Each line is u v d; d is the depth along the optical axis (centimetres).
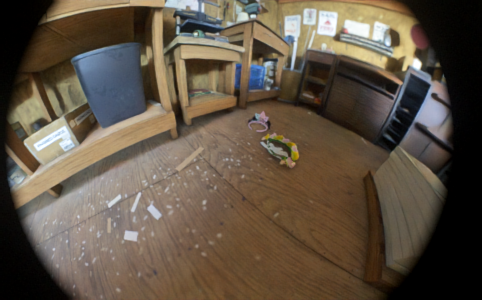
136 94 42.4
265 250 21.7
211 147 59.7
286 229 26.3
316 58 95.2
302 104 166.7
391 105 41.7
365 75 71.0
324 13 69.9
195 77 108.6
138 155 50.4
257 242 23.9
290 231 25.5
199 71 107.8
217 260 19.6
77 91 33.0
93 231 14.4
